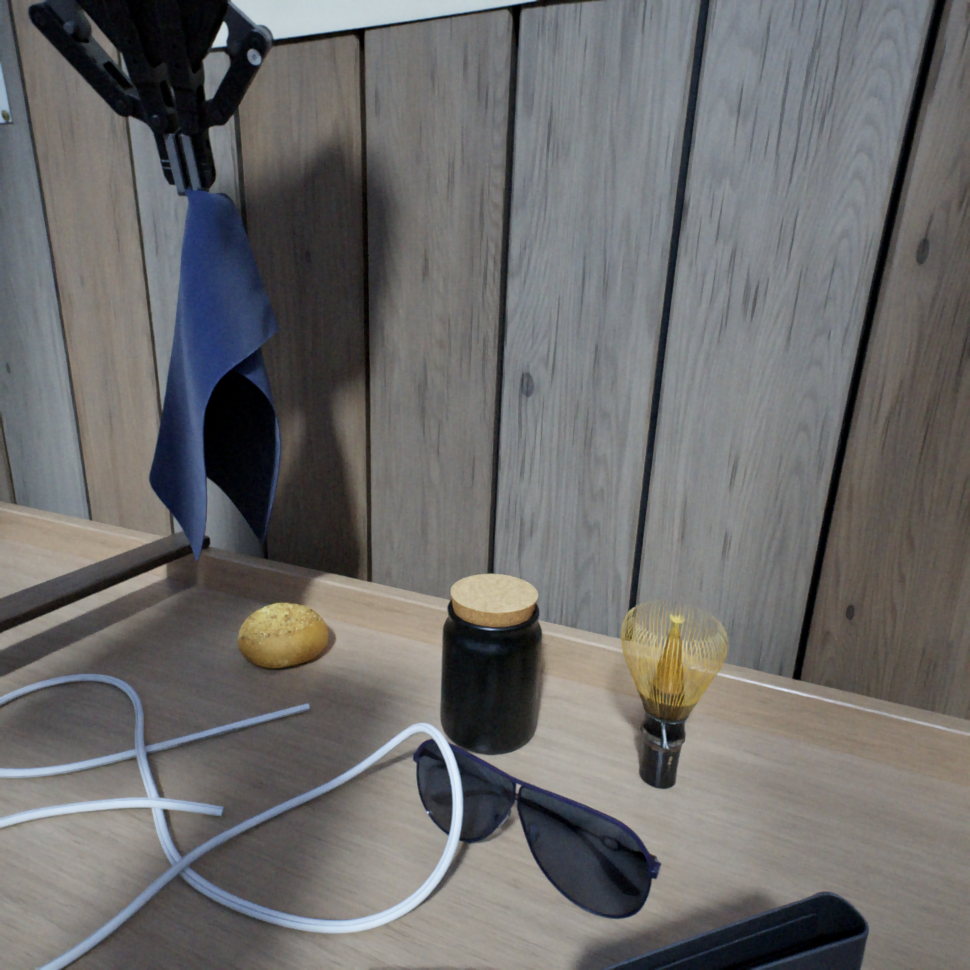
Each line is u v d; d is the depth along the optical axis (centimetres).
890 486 46.0
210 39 37.5
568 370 52.8
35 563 71.0
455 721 43.5
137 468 75.1
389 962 30.1
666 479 51.9
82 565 70.9
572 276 50.9
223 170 60.8
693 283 47.6
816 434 47.0
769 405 47.7
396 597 57.9
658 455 51.6
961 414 43.5
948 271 41.9
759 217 45.1
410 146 53.3
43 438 79.9
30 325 75.8
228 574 65.1
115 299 70.0
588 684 52.3
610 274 49.8
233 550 72.4
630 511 53.7
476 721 42.6
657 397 52.2
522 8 47.8
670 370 49.7
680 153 46.3
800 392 46.7
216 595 65.0
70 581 55.7
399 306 57.2
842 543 48.1
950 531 45.3
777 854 37.0
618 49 46.0
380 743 44.4
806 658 51.3
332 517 66.0
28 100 67.7
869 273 43.5
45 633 56.9
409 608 57.4
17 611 50.4
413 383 58.5
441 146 52.4
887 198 42.3
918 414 44.4
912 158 41.4
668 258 48.2
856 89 41.5
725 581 52.1
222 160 60.6
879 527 46.9
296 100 56.3
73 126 66.3
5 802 38.6
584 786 41.3
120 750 43.0
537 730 46.4
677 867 35.7
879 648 48.9
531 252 51.7
